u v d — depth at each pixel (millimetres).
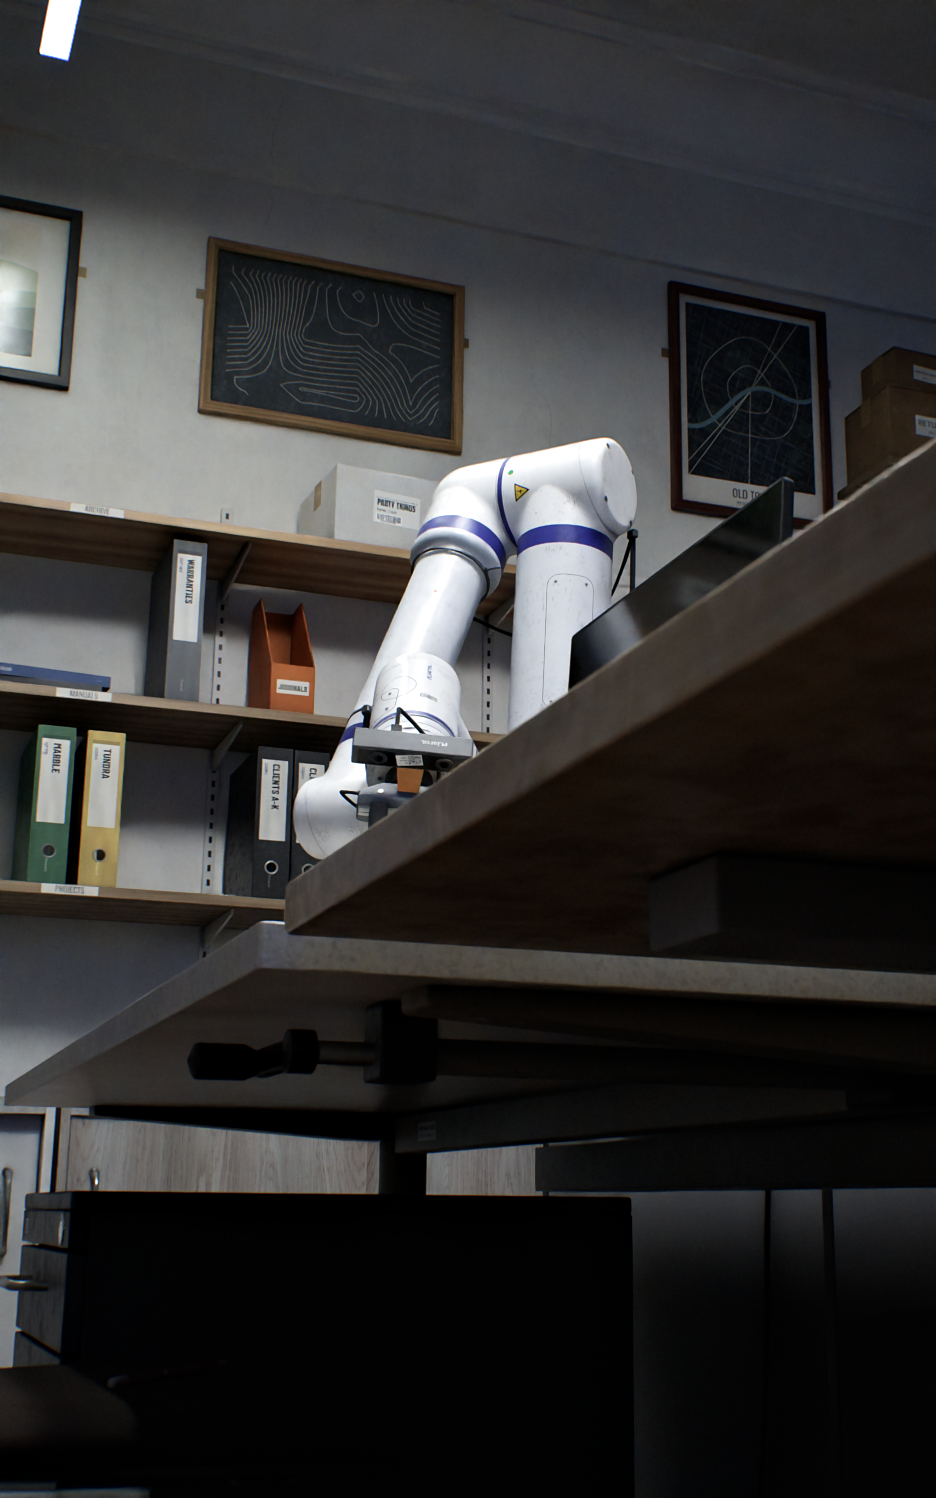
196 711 3664
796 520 4672
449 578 2336
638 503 4537
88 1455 1078
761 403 4736
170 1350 1664
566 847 653
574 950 911
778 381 4774
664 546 4534
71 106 4232
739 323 4773
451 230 4530
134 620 3990
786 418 4754
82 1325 1647
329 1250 1738
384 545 3915
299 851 3675
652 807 587
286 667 3789
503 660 4295
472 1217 1797
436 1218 1783
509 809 592
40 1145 3330
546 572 2325
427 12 4532
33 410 4021
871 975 1039
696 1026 1019
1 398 4001
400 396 4353
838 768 534
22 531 3778
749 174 4901
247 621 4085
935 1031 1075
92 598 3967
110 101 4272
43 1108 3305
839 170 5004
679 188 4820
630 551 2426
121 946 3809
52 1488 1066
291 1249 1725
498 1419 1758
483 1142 1957
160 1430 1092
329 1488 1067
